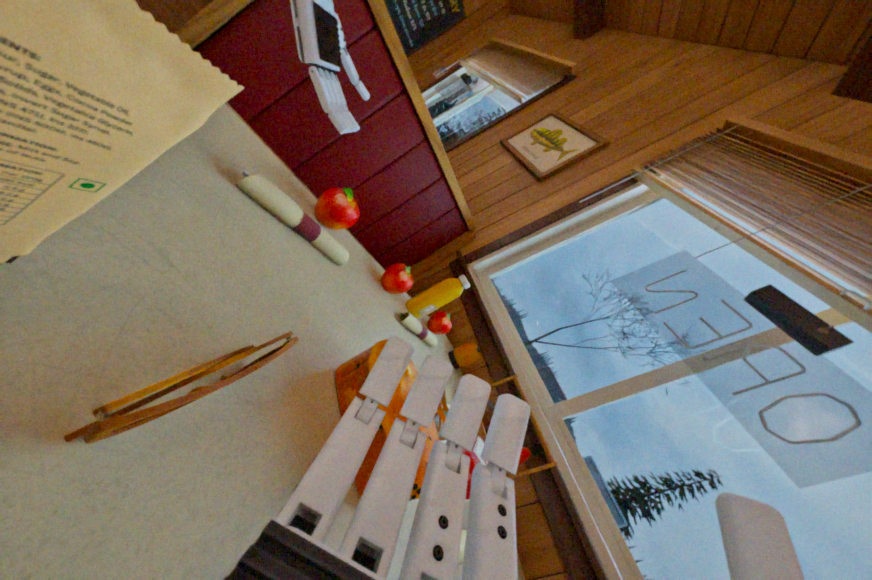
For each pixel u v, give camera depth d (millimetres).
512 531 92
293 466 249
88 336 165
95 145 98
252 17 692
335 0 722
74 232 181
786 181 905
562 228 1288
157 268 218
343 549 73
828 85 1078
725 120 1192
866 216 753
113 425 126
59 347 153
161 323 203
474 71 2607
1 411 128
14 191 101
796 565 72
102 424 124
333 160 985
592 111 1613
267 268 331
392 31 793
